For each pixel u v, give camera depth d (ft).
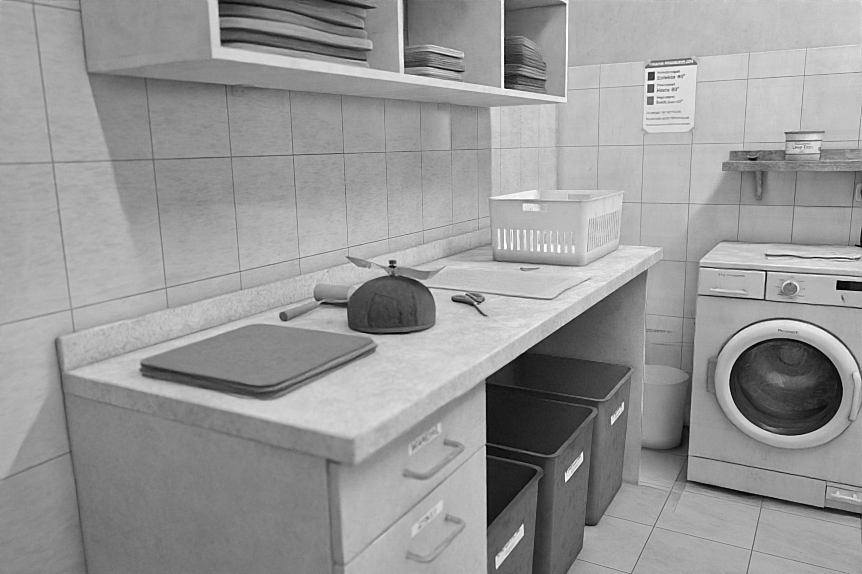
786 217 9.212
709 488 8.482
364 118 6.258
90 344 4.016
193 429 3.443
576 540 7.014
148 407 3.579
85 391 3.832
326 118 5.797
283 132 5.363
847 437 7.619
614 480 8.179
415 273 4.693
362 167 6.290
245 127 5.017
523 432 7.493
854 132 8.668
